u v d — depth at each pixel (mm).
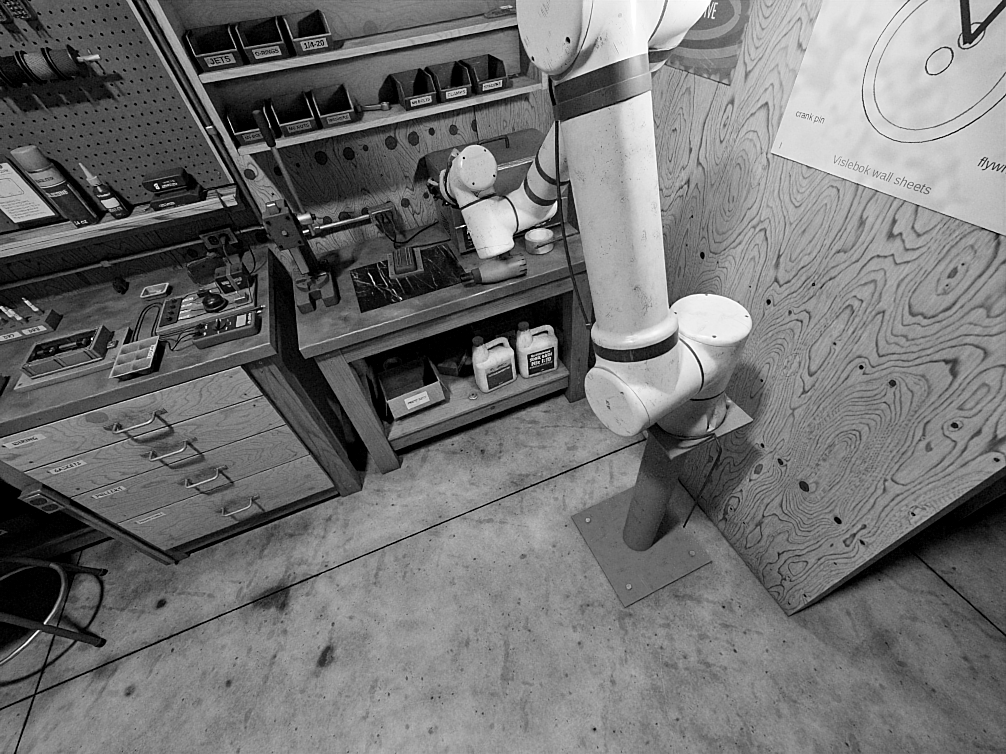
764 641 1409
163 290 1515
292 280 1810
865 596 1471
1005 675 1308
